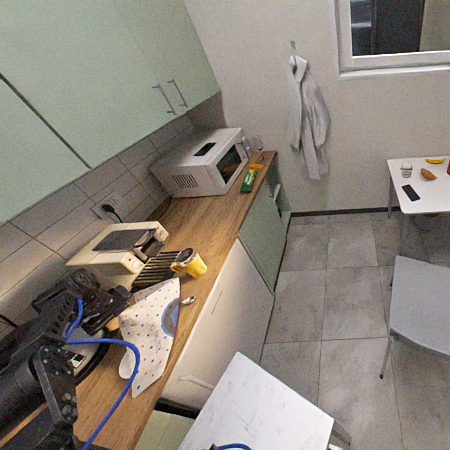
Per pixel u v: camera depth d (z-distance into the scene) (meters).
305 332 1.389
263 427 0.541
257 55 1.332
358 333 1.369
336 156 1.791
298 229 2.073
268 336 1.383
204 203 1.266
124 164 1.093
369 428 1.053
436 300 1.138
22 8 0.576
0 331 0.688
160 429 0.645
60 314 0.427
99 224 0.971
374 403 1.119
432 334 1.023
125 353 0.686
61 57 0.648
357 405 1.117
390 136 1.693
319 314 1.469
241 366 0.640
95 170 0.968
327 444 0.515
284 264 1.784
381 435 1.033
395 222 2.077
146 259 0.801
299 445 0.515
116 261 0.714
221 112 1.541
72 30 0.679
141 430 0.574
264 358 1.294
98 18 0.753
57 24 0.644
